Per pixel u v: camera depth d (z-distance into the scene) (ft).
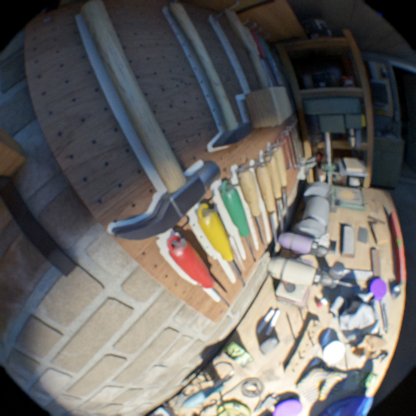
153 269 0.578
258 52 0.838
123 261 0.616
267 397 0.702
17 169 0.250
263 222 1.287
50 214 0.377
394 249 1.160
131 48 0.338
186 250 0.553
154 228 0.460
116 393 0.464
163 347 0.810
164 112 0.519
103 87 0.331
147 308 0.726
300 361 0.893
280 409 0.477
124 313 0.614
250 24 0.897
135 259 0.518
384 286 0.914
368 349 0.537
